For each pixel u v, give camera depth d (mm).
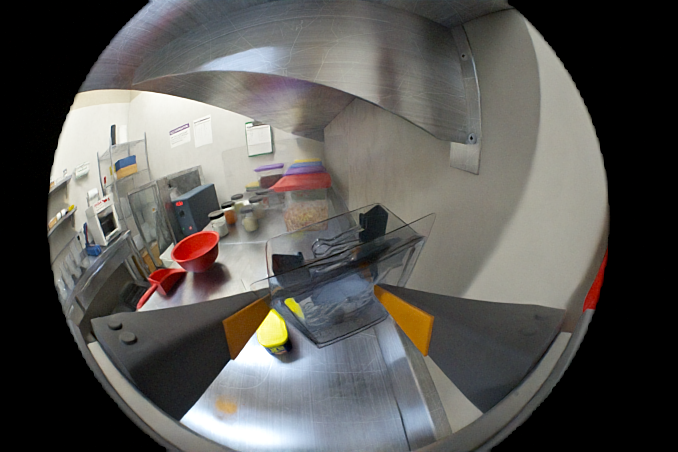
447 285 131
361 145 370
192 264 394
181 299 341
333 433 114
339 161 701
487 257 86
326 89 273
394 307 64
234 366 214
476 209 96
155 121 1043
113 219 734
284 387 192
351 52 67
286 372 219
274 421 128
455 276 121
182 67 53
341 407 159
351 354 252
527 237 52
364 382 198
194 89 142
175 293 356
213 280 428
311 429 121
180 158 1293
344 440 101
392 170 236
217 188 1485
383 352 241
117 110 607
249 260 522
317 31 59
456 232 121
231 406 135
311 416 144
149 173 1235
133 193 716
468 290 103
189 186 1314
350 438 103
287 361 240
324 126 1044
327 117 651
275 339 239
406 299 57
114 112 568
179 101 1037
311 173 801
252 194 1251
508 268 66
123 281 921
